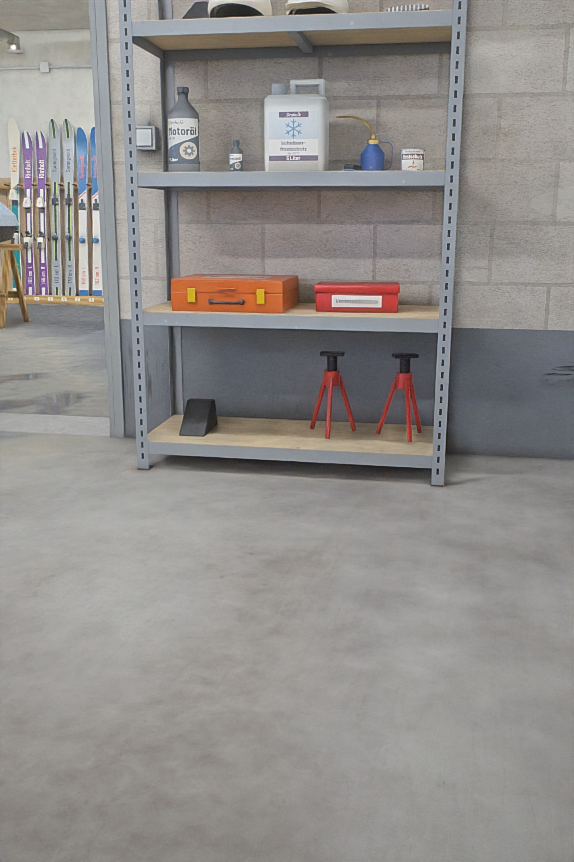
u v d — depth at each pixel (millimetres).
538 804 1200
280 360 3032
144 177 2560
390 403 2804
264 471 2779
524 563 2043
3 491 2564
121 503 2461
